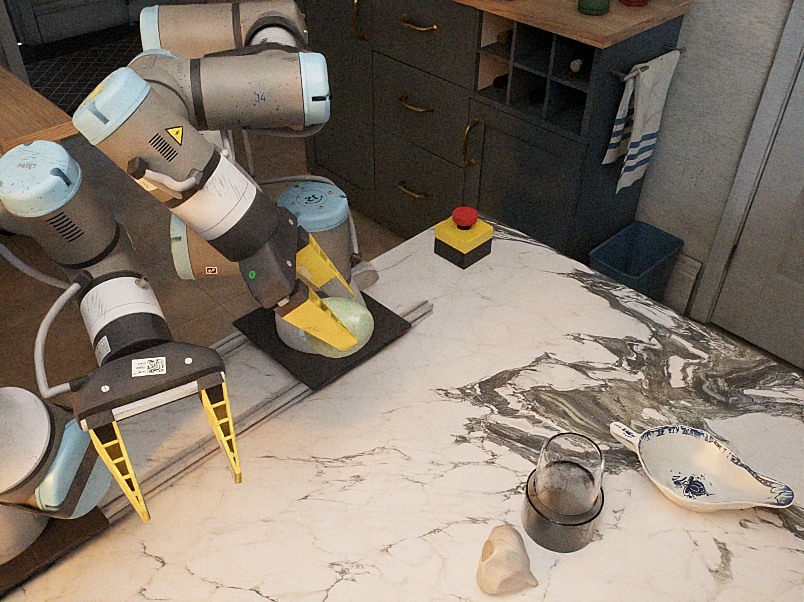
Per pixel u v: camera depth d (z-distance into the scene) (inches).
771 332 83.31
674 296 89.70
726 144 77.40
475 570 30.96
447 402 38.31
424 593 30.15
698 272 86.29
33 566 29.76
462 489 34.12
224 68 24.96
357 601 29.85
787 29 67.75
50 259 97.52
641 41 69.42
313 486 34.16
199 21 31.47
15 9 152.23
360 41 88.11
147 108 21.86
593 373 40.07
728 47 72.88
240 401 38.22
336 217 35.67
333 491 33.96
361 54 89.02
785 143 73.01
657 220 87.74
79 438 25.15
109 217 25.17
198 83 24.76
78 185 23.14
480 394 38.78
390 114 89.97
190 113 24.71
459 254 46.71
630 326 43.10
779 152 73.82
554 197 77.04
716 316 87.70
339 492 33.92
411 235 100.38
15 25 156.62
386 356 40.93
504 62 73.96
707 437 34.39
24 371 81.43
